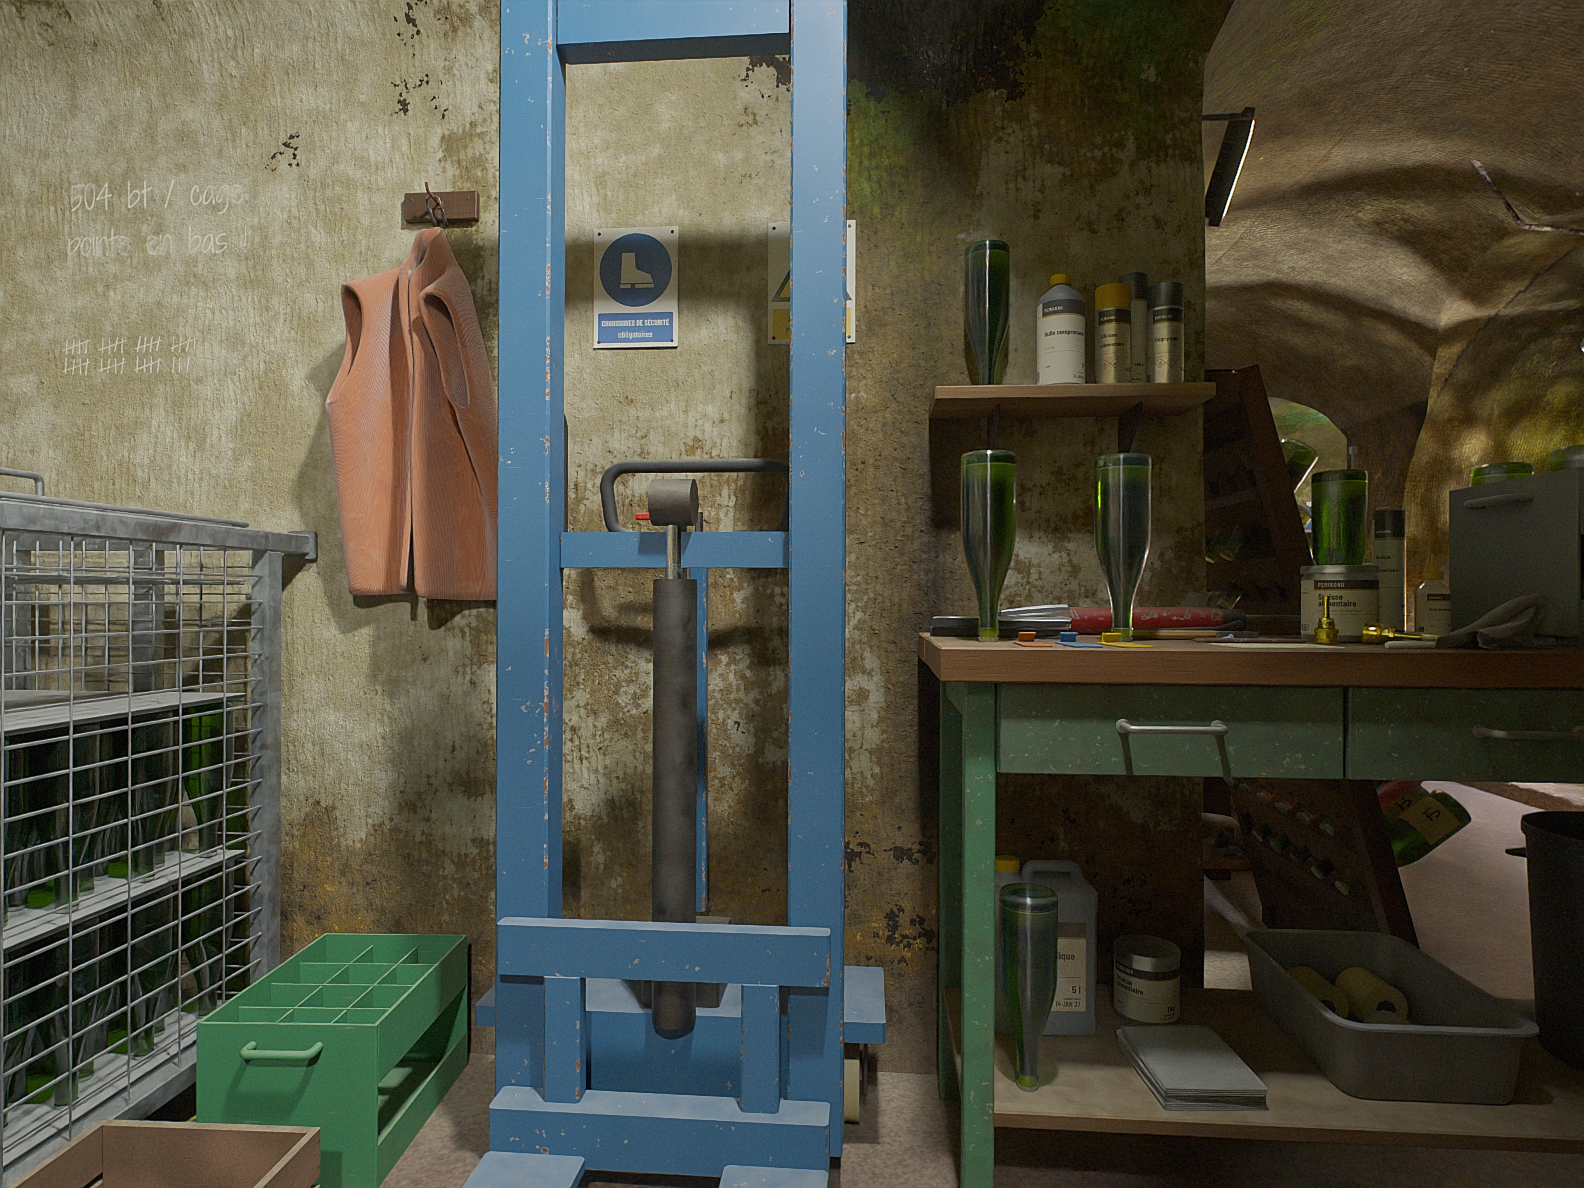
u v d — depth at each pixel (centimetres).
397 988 163.8
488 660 189.0
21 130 198.3
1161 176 178.2
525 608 147.2
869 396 182.2
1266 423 184.7
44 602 130.1
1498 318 472.6
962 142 181.3
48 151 197.6
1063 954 151.7
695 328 185.7
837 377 143.0
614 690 186.8
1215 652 123.2
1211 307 595.3
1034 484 179.7
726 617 184.9
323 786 192.2
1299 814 202.8
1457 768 122.3
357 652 191.6
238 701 194.0
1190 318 177.9
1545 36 304.0
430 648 190.1
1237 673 122.9
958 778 171.0
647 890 186.4
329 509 191.7
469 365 177.1
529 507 147.2
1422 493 547.0
